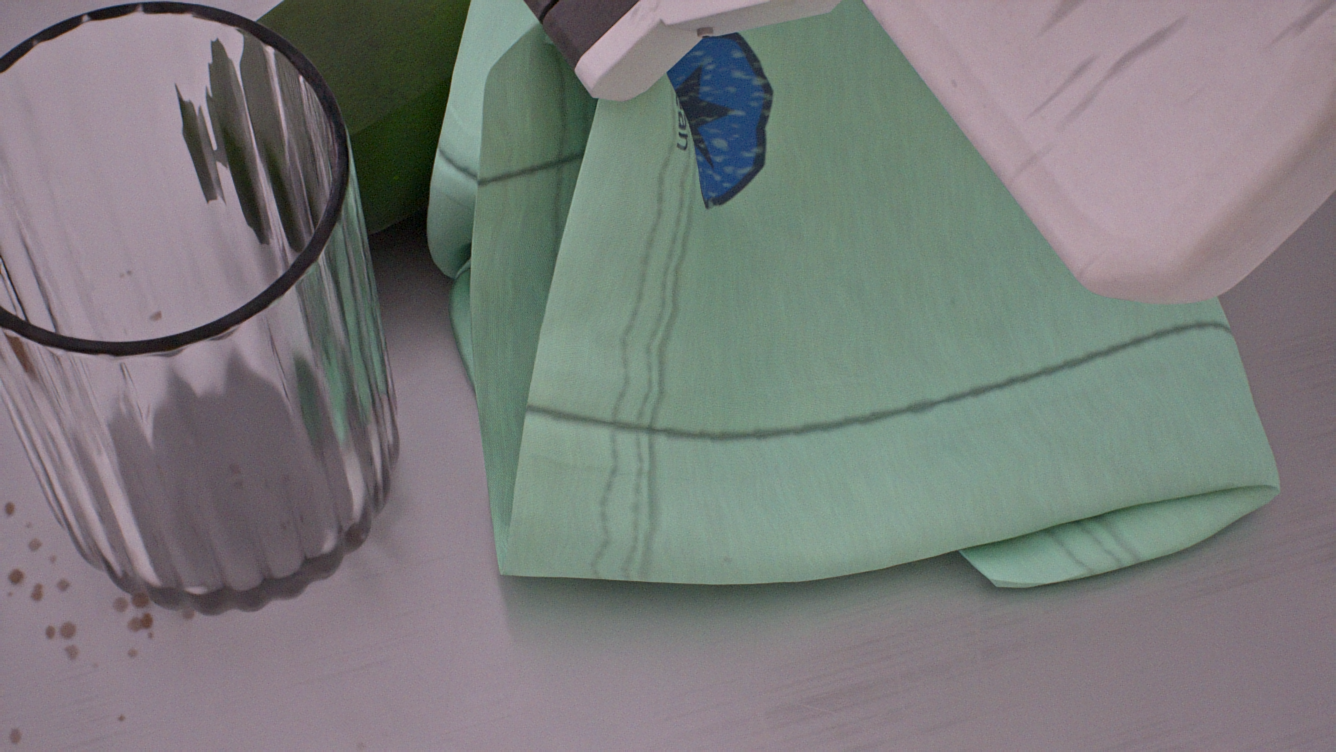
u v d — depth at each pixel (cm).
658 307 53.0
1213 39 44.0
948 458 55.2
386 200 56.7
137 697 55.0
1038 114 45.1
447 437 57.5
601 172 51.6
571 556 54.0
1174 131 44.2
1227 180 43.9
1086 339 56.3
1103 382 55.7
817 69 55.5
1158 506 55.6
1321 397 57.5
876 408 56.0
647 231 52.3
